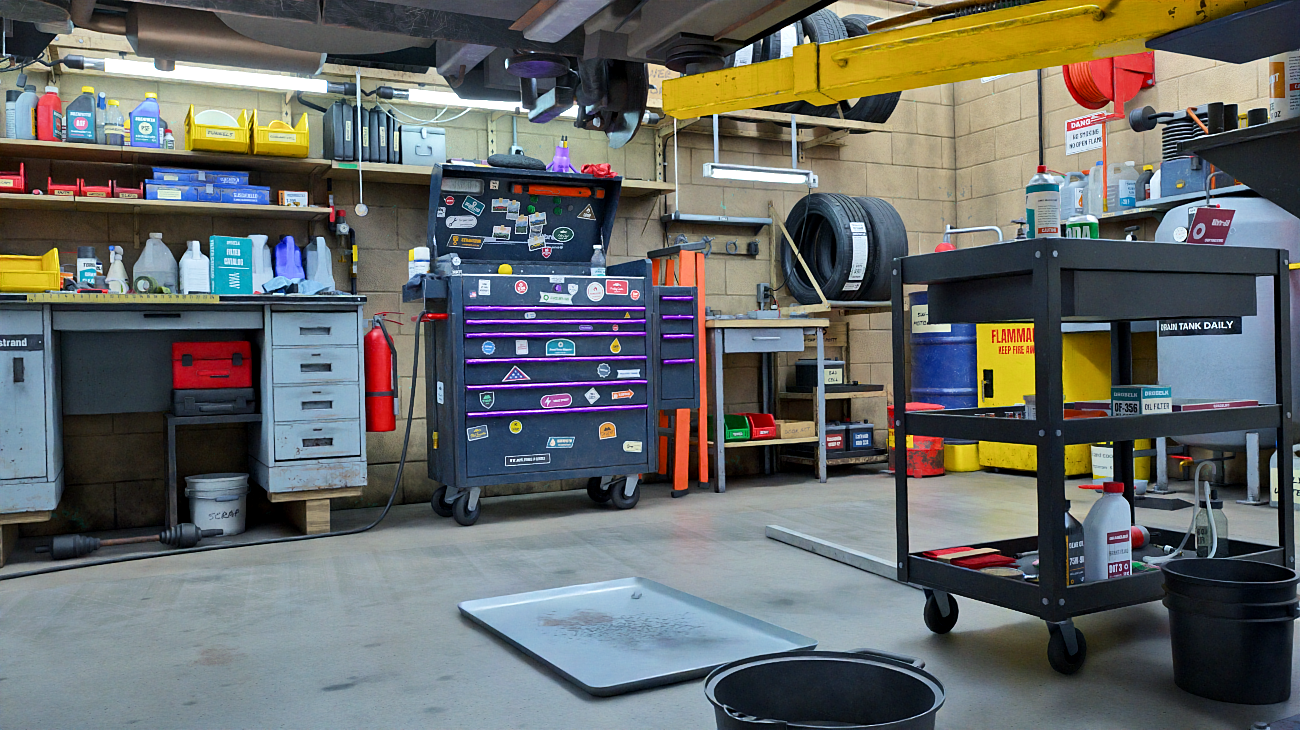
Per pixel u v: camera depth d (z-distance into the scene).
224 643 2.528
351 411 4.091
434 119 4.625
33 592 3.159
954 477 5.488
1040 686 2.069
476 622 2.647
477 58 2.717
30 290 3.705
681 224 5.629
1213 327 4.420
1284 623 1.935
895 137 6.333
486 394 4.228
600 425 4.466
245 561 3.582
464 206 4.624
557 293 4.373
